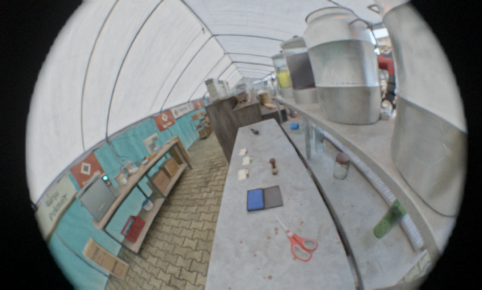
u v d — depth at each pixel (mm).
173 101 3556
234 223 428
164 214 1694
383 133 217
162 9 644
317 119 434
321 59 283
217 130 1600
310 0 625
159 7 578
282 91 1022
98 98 806
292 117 1564
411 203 64
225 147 1718
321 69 308
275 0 798
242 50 3545
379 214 265
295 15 1041
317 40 248
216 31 2017
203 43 2263
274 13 1110
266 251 301
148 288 524
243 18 1384
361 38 152
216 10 1123
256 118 1512
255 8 1042
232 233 391
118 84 1055
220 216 475
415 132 67
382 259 127
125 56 796
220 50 3355
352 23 136
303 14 962
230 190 602
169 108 3638
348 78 247
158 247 1113
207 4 926
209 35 2116
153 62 1417
